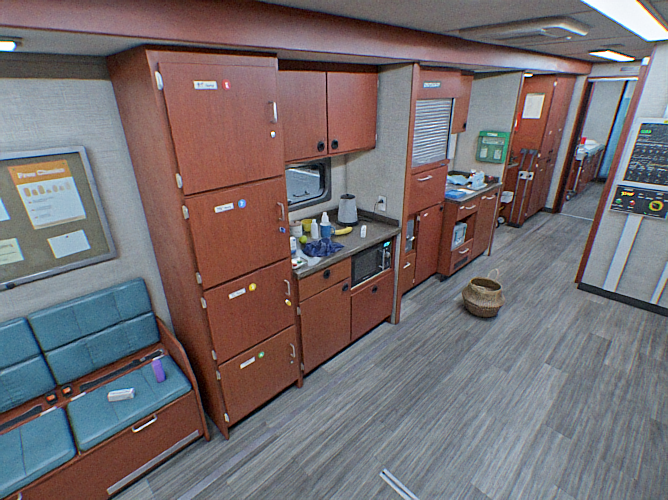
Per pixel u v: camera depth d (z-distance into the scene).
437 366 2.509
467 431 2.028
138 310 1.922
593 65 4.671
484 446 1.941
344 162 2.813
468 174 4.007
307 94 1.971
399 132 2.369
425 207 3.064
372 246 2.497
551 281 3.584
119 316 1.866
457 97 2.917
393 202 2.586
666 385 2.315
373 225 2.643
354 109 2.265
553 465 1.837
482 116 3.725
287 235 1.851
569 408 2.162
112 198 1.725
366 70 2.270
